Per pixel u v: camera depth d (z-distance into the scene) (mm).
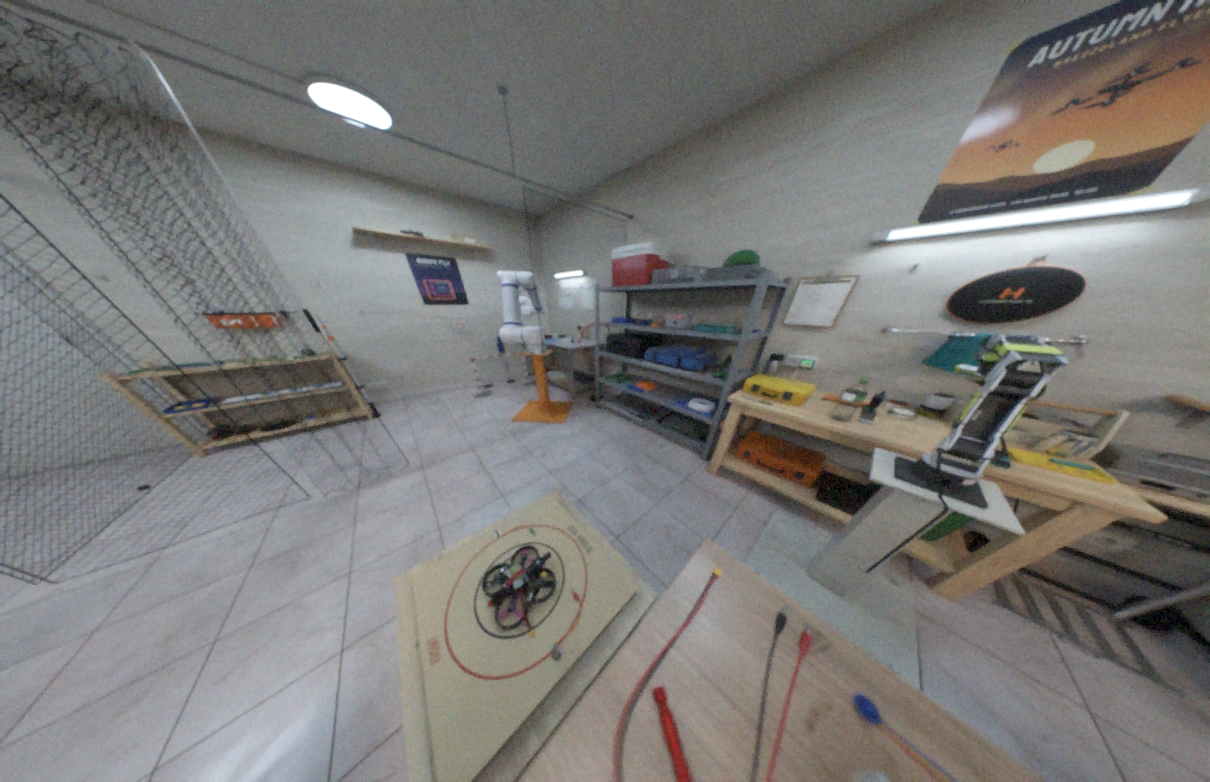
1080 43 661
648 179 1662
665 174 1569
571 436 1918
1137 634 788
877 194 990
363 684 670
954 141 835
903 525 676
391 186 1929
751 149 1224
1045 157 740
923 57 825
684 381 2015
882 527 713
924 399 1084
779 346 1427
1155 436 760
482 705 414
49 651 727
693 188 1477
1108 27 634
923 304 998
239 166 1494
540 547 681
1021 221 776
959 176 849
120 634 765
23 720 608
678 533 1118
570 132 1387
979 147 807
